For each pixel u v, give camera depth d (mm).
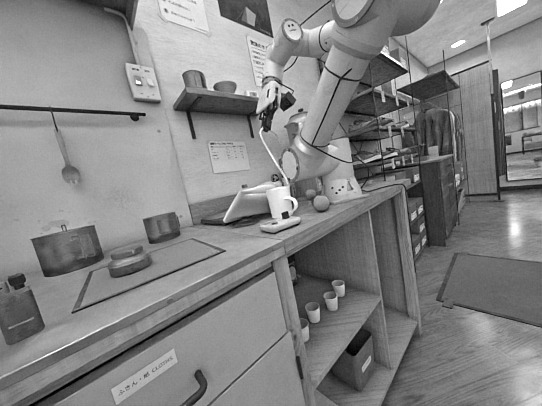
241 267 350
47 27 612
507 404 743
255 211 709
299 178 658
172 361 281
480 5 2379
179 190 841
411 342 1060
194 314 318
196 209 881
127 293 308
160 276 343
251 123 1111
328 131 552
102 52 695
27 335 239
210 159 947
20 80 573
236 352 346
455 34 2905
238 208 637
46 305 323
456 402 778
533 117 3124
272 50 713
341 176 708
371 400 754
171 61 852
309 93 1461
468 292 1323
